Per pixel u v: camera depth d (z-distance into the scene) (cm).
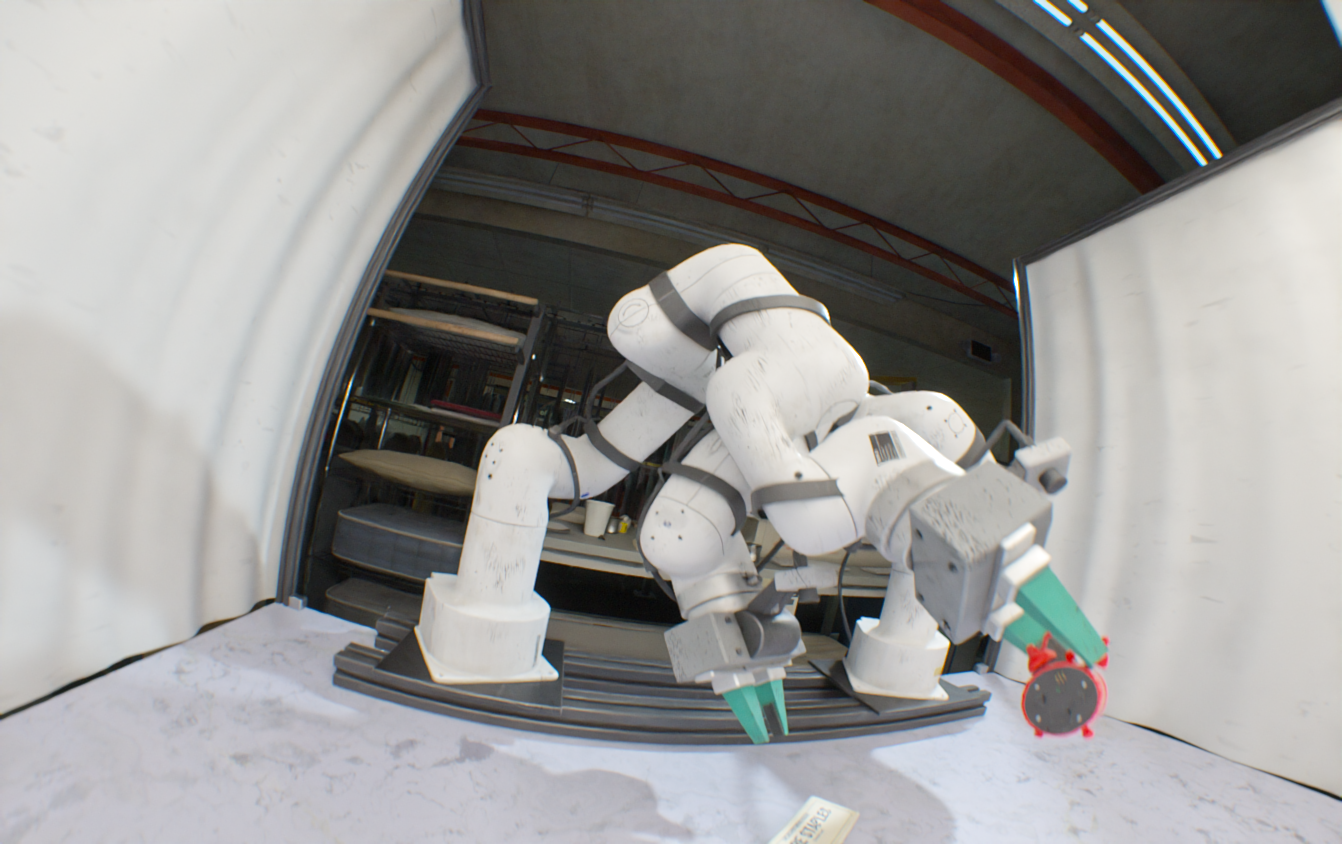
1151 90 83.2
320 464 137.1
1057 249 68.7
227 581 33.1
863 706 43.0
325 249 41.6
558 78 191.7
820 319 33.7
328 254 42.3
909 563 23.3
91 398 16.2
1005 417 378.9
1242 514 29.8
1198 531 35.8
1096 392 58.7
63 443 13.9
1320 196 19.5
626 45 166.0
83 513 15.7
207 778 12.7
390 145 45.4
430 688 31.4
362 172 42.7
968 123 165.6
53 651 11.2
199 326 26.2
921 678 44.0
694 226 276.2
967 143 178.7
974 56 108.7
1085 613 48.9
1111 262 57.1
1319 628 16.1
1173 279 44.5
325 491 143.3
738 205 247.3
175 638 23.6
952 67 137.0
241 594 35.0
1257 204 28.2
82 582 14.8
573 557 115.5
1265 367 29.1
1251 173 28.1
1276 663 18.9
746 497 35.8
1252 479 29.4
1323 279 20.9
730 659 28.7
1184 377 42.3
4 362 9.2
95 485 16.9
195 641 25.5
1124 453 51.4
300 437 46.8
